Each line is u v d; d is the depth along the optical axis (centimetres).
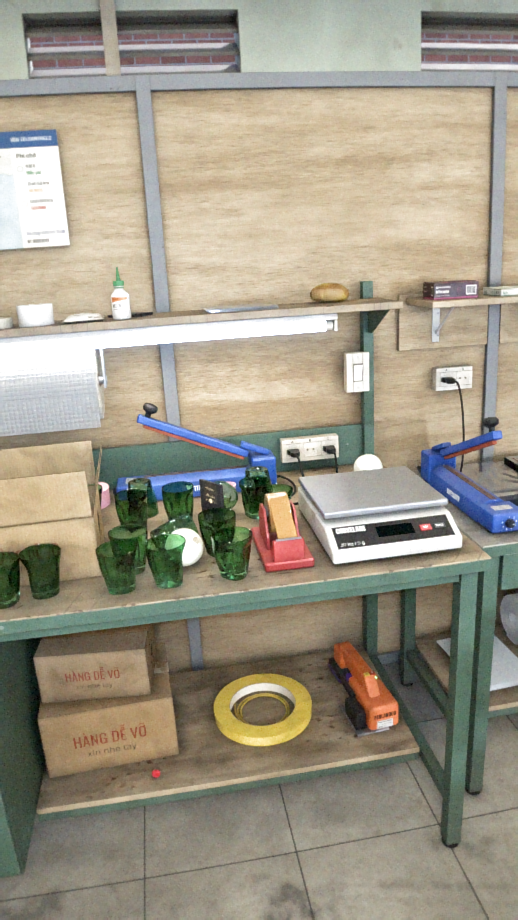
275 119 177.9
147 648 174.8
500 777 185.6
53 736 169.2
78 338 162.6
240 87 172.9
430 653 218.5
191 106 173.5
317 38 365.2
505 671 203.6
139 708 172.5
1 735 142.0
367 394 198.4
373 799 181.2
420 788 184.0
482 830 168.4
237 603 131.3
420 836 168.0
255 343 194.4
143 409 178.8
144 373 191.6
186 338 167.8
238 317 165.7
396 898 151.4
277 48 363.4
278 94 176.2
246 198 182.5
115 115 171.2
